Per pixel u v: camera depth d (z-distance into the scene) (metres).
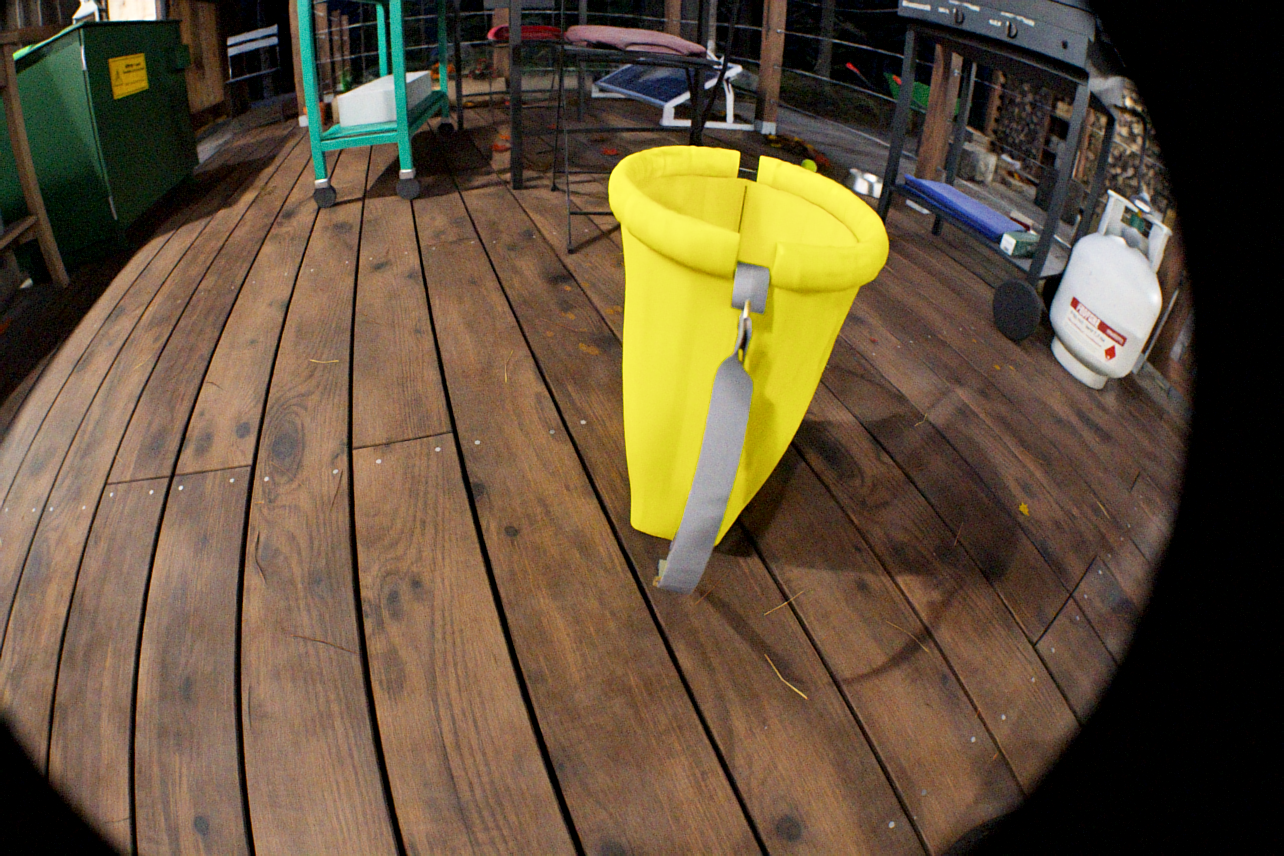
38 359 0.787
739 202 0.513
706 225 0.299
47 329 0.899
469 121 2.404
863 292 0.996
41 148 0.921
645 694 0.386
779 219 0.494
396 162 1.768
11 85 0.670
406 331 0.851
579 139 2.018
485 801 0.302
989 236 0.936
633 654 0.420
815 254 0.282
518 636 0.438
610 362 0.783
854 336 0.851
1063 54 0.481
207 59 3.050
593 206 1.333
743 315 0.307
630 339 0.425
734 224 0.528
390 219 1.277
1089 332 0.656
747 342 0.283
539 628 0.445
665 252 0.324
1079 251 0.675
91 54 0.871
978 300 1.013
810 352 0.348
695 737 0.346
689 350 0.369
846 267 0.285
